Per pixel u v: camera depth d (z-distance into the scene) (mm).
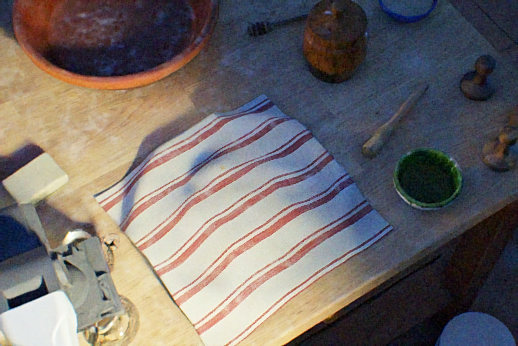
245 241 1146
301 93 1341
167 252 1160
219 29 1410
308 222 1178
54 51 1355
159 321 1129
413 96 1322
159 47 1369
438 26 1425
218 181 1197
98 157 1267
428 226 1217
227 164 1214
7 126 1294
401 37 1410
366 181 1255
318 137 1296
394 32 1415
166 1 1423
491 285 2076
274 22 1402
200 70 1362
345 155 1280
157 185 1214
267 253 1155
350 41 1254
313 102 1332
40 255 770
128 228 1182
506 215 1447
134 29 1388
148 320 1129
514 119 1302
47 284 754
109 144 1280
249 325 1121
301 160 1248
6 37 1389
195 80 1350
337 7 1245
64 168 1255
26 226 828
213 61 1372
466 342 1704
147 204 1196
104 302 929
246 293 1122
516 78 1368
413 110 1328
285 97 1336
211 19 1314
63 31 1383
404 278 1879
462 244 1663
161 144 1253
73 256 939
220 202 1176
